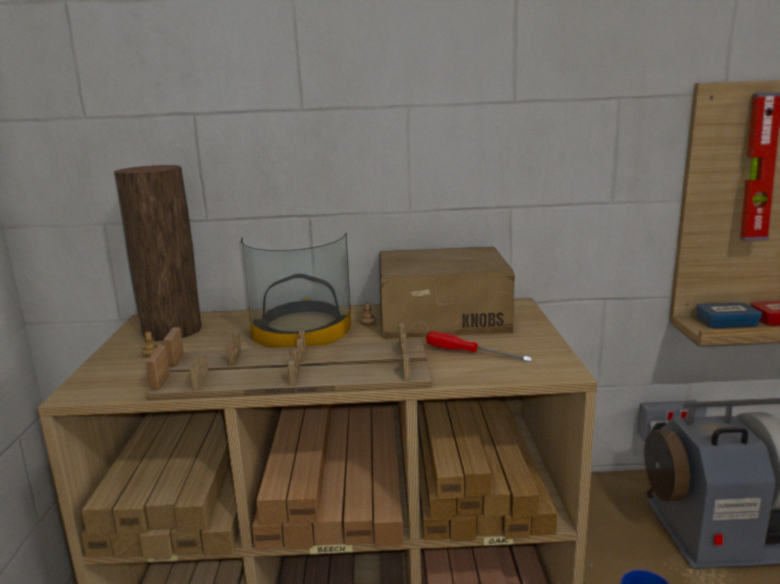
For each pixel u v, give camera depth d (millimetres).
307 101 1326
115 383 1109
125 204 1217
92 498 1122
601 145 1372
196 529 1104
